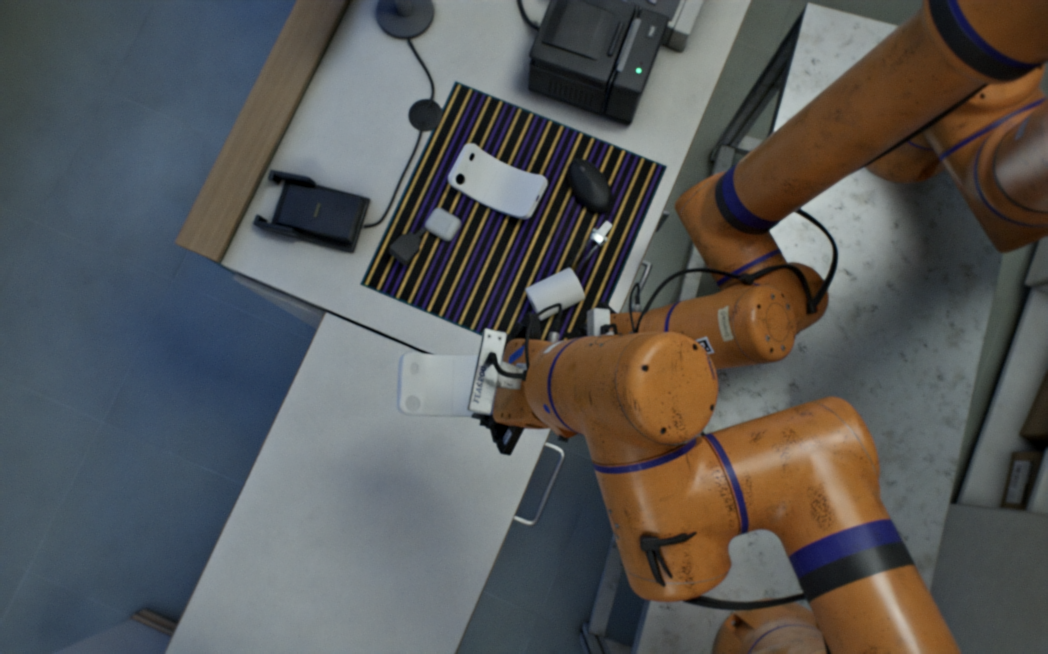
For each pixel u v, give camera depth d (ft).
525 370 2.905
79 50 7.537
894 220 4.747
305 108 4.817
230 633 4.390
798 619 4.207
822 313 3.967
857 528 2.407
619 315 4.079
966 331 4.650
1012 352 6.735
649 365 2.343
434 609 4.401
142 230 7.286
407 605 4.405
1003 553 5.640
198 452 7.000
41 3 7.606
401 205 4.724
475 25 4.886
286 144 4.785
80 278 7.226
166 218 7.301
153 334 7.150
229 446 7.005
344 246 4.661
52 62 7.521
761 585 4.455
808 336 4.652
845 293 4.686
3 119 7.444
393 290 4.652
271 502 4.488
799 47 4.904
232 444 7.008
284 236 4.705
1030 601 5.177
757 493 2.509
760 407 4.595
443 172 4.752
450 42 4.871
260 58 7.515
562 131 4.784
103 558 6.877
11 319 7.176
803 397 4.602
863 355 4.634
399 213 4.718
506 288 4.650
